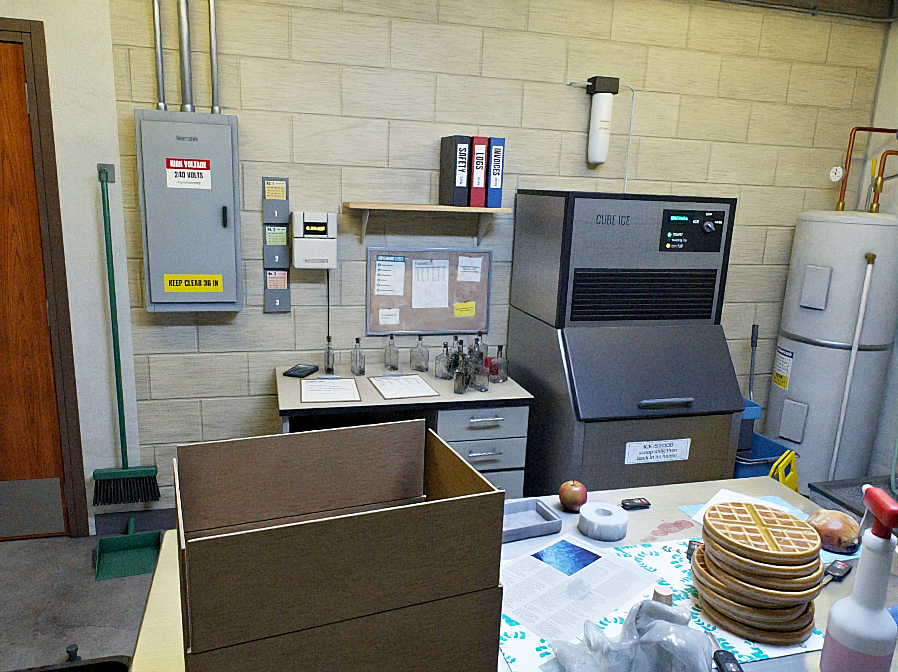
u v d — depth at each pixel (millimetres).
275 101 2775
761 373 3764
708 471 2817
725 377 2792
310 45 2761
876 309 3175
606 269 2710
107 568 2734
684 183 3362
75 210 2673
